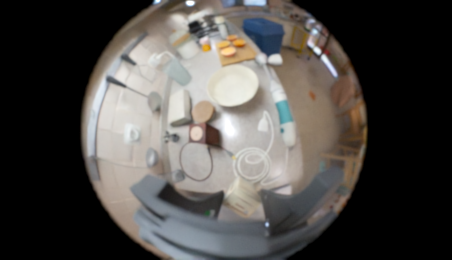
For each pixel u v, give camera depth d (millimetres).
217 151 335
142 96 289
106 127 108
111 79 88
